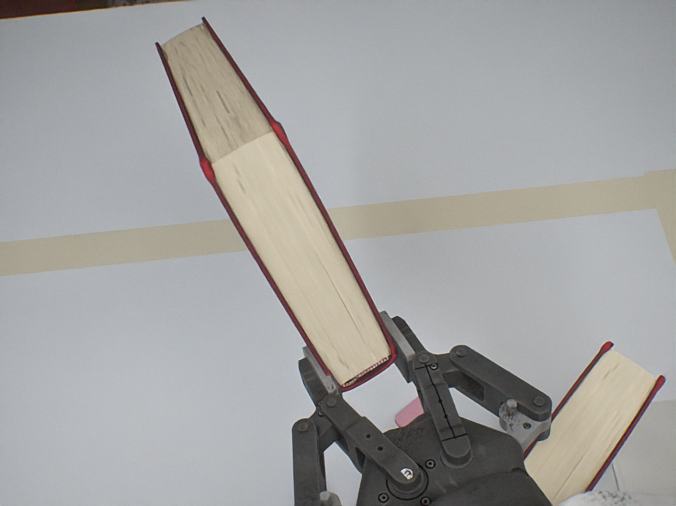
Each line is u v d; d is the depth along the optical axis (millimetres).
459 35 872
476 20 881
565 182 781
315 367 417
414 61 858
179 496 655
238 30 887
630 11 879
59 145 823
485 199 775
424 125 818
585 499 274
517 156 797
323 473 394
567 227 757
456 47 865
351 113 829
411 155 802
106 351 716
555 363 696
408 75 849
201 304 734
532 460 438
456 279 736
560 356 698
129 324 727
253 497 652
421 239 757
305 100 839
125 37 889
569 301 722
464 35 872
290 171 354
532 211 767
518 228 759
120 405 692
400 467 360
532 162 793
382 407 683
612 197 771
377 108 830
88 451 675
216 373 703
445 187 783
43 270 756
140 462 669
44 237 773
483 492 326
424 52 863
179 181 797
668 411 668
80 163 812
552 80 839
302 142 814
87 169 808
